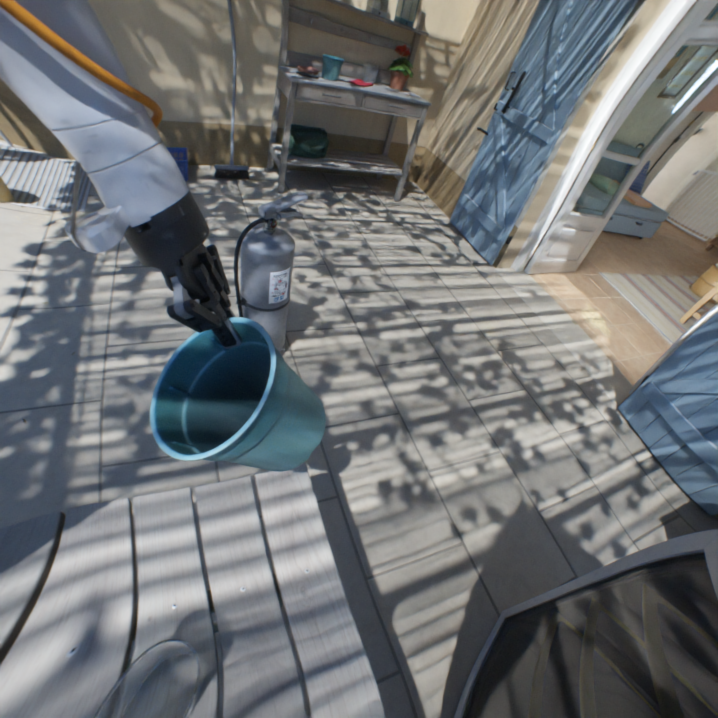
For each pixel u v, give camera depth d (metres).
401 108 2.813
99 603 0.471
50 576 0.481
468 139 3.151
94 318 1.718
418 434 1.725
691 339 1.762
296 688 0.459
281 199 1.367
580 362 2.432
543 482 1.709
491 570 1.374
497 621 1.225
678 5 2.004
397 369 1.981
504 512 1.557
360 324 2.159
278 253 1.387
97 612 0.465
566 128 2.293
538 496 1.650
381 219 3.152
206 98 2.717
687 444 1.802
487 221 2.976
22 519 1.115
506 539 1.474
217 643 1.018
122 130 0.273
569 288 3.141
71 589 0.475
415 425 1.756
